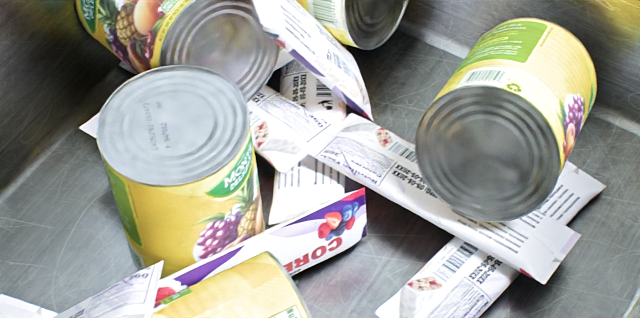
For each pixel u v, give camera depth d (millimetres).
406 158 672
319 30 672
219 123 598
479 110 605
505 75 610
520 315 645
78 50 718
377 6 712
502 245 635
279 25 611
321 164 691
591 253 667
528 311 646
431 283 641
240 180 603
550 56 643
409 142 717
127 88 613
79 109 738
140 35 641
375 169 665
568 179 683
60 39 700
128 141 593
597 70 708
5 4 649
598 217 681
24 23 668
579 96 645
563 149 607
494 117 604
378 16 716
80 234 686
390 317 636
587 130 718
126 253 677
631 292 651
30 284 667
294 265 648
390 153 674
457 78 625
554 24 677
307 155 696
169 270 638
